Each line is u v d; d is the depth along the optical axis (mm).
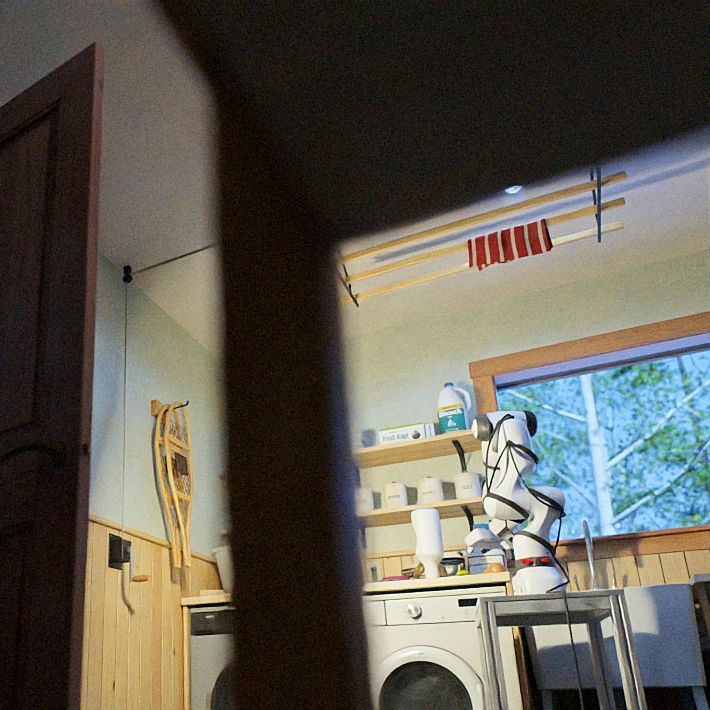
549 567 2230
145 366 3387
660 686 2368
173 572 3282
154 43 2174
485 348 3559
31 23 2103
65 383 1443
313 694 283
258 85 269
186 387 3747
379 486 3636
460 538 3371
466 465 3449
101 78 1688
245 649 303
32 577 1354
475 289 3495
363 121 286
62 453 1385
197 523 3603
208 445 3873
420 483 3359
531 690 2656
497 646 2073
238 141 385
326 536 299
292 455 317
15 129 1819
